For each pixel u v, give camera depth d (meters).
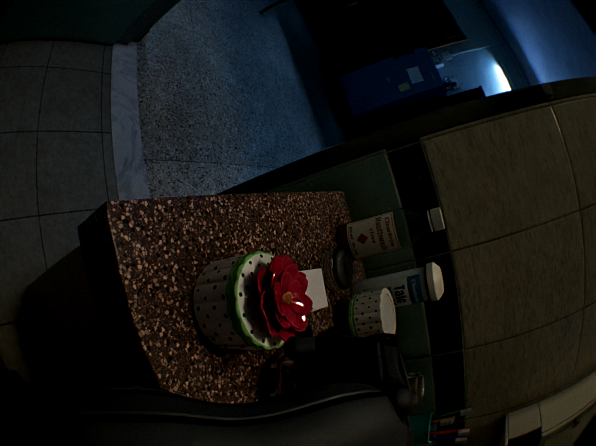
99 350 0.263
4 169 0.574
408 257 0.536
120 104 1.059
